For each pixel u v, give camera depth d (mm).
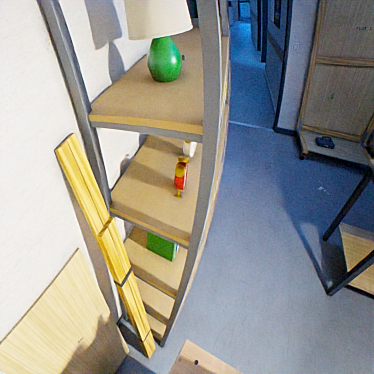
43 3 439
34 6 450
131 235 1069
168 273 819
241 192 1596
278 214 1176
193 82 464
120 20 687
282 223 1103
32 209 597
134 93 565
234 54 3864
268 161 1565
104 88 698
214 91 267
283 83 1342
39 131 554
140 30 453
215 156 328
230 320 997
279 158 1476
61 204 674
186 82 481
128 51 760
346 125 768
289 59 1149
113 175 854
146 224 654
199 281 1351
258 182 1519
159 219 636
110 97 616
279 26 1404
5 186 522
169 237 589
